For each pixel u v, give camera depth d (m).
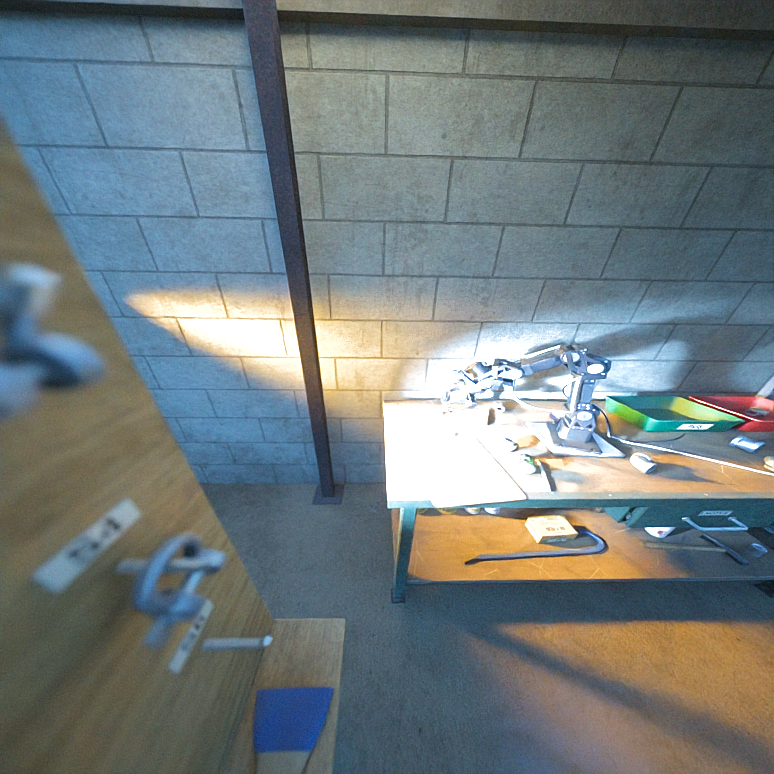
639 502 0.632
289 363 1.156
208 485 1.558
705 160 0.810
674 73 0.711
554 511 1.208
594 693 0.769
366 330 1.082
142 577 0.204
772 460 0.727
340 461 1.491
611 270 0.975
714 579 0.940
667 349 1.152
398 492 0.633
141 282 0.968
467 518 1.164
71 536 0.189
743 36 0.672
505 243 0.921
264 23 0.580
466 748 0.673
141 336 1.078
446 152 0.789
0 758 0.154
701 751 0.674
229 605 0.395
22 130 0.748
